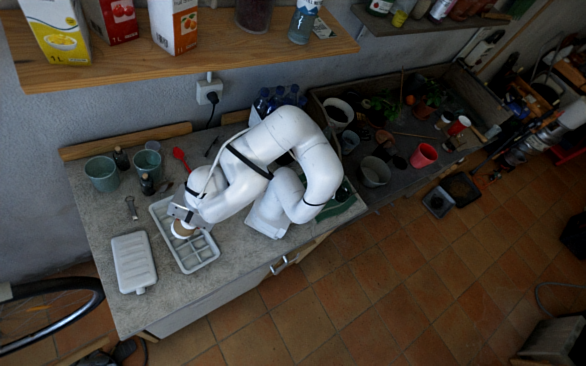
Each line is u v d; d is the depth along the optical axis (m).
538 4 1.923
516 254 2.569
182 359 1.461
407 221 2.381
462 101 1.910
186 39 0.622
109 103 0.859
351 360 1.702
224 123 1.157
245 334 1.603
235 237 0.939
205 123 1.157
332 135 1.267
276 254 0.952
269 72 1.108
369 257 2.096
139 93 0.882
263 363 1.558
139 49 0.609
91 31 0.595
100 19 0.546
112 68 0.562
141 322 0.748
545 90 2.879
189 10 0.578
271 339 1.630
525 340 2.133
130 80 0.580
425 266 2.205
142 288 0.765
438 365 1.844
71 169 0.891
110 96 0.841
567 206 3.196
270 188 0.818
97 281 1.038
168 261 0.841
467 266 2.331
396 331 1.874
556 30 2.631
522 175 3.239
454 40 1.711
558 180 3.416
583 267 2.755
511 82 2.734
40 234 1.202
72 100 0.792
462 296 2.168
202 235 0.883
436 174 2.202
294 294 1.799
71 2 0.454
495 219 2.723
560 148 3.521
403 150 1.485
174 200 0.650
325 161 0.579
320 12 0.931
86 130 0.896
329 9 1.000
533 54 2.910
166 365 1.429
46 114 0.786
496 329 2.113
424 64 1.770
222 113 1.159
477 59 1.916
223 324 1.595
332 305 1.834
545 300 2.397
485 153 3.239
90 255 1.568
